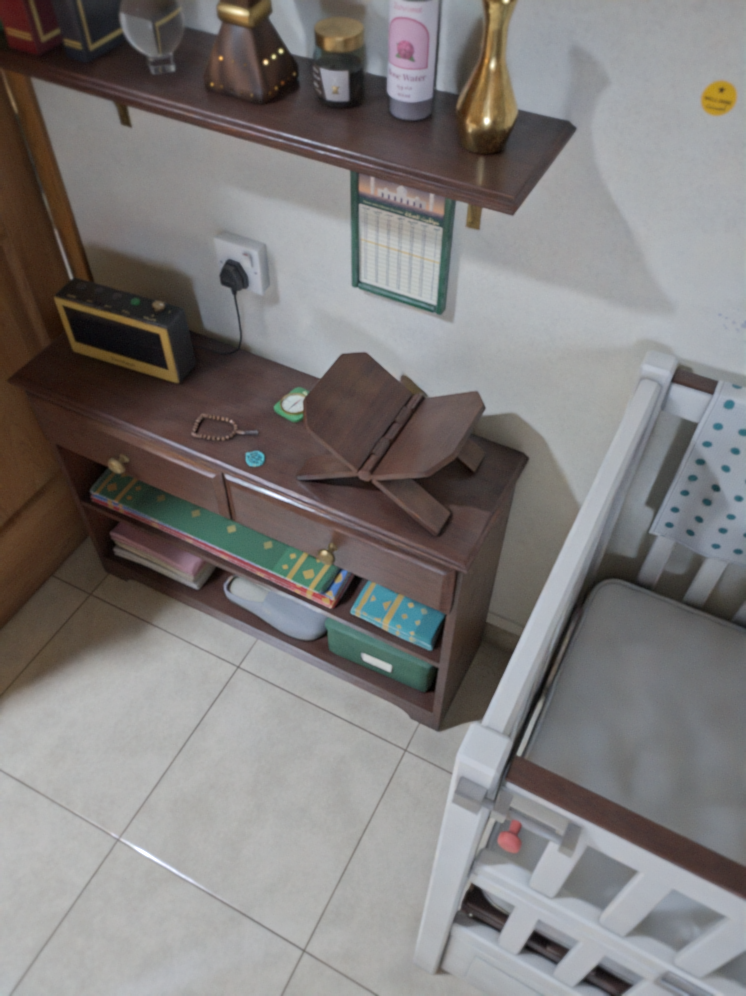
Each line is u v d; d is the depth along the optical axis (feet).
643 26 3.029
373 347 4.807
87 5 3.561
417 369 4.763
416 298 4.345
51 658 6.302
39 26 3.653
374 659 5.801
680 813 4.016
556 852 2.898
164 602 6.621
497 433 4.822
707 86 3.064
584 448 4.584
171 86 3.543
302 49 3.717
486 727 2.681
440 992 4.934
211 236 4.800
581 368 4.211
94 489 5.861
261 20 3.337
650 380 3.786
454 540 4.328
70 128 4.734
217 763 5.791
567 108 3.350
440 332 4.485
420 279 4.245
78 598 6.641
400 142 3.267
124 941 5.096
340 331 4.843
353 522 4.423
